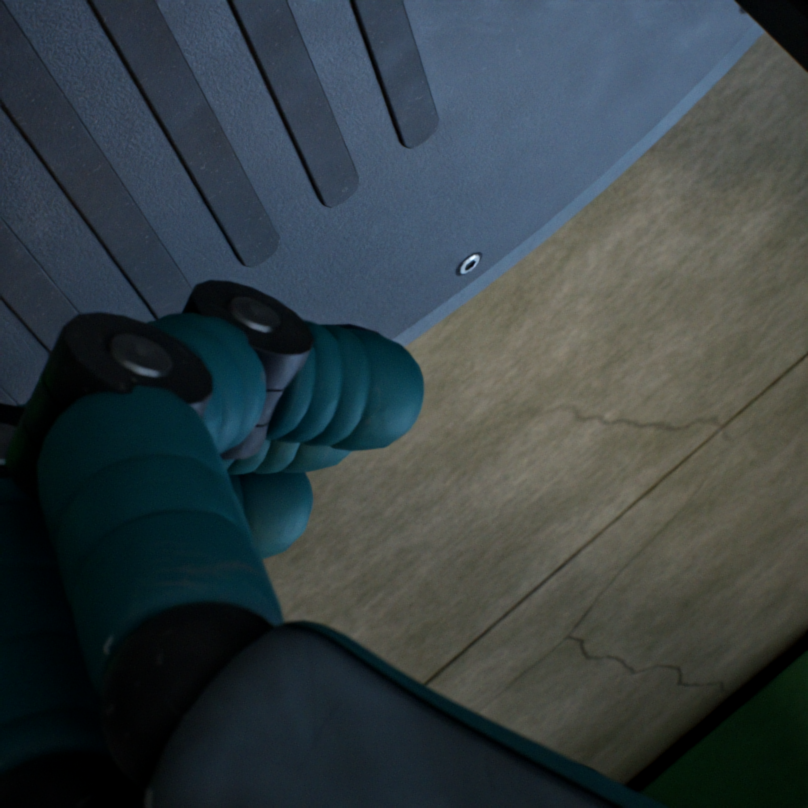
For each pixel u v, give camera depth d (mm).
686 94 534
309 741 139
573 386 1355
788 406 1733
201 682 144
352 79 423
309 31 399
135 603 151
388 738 140
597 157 529
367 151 450
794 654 2714
